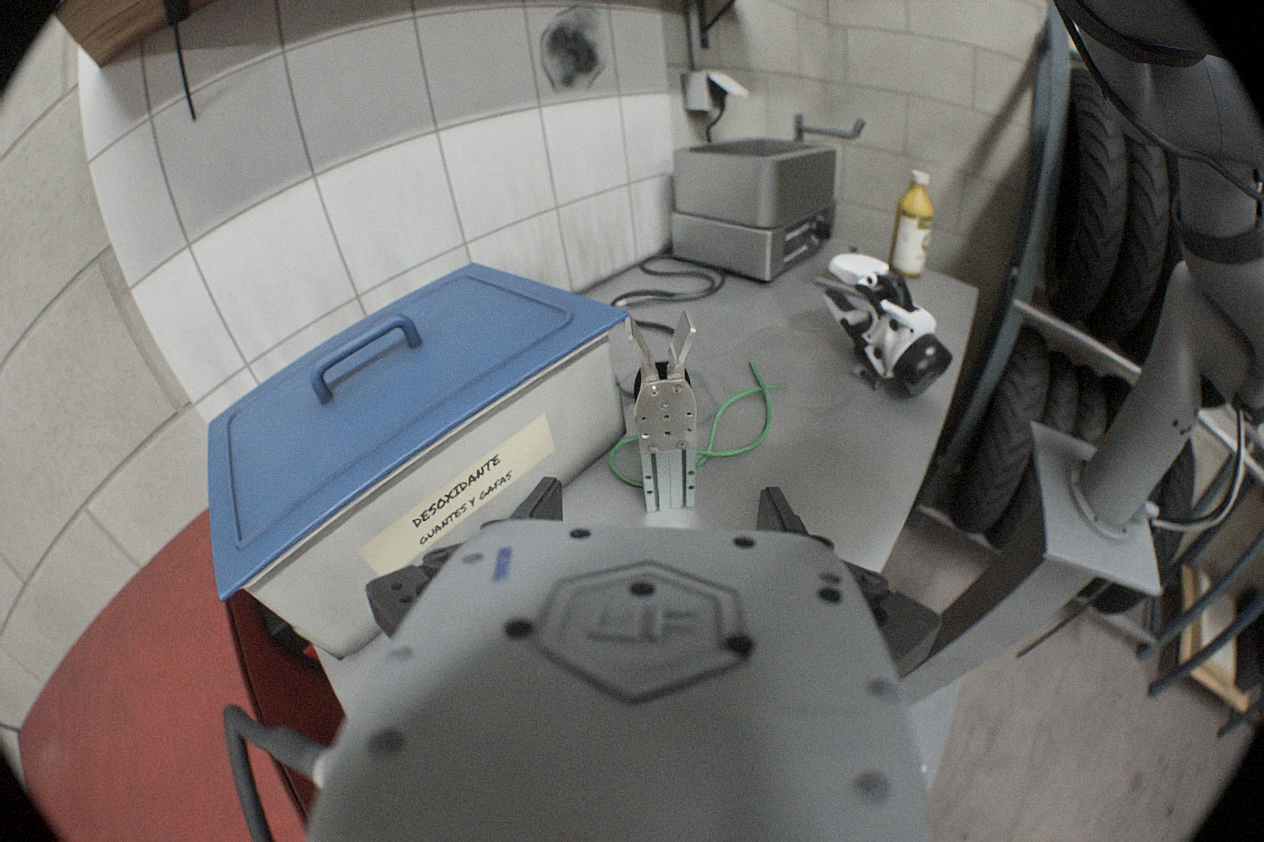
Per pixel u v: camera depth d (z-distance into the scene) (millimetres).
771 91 801
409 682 58
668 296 628
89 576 215
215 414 338
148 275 226
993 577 486
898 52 765
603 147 575
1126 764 329
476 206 485
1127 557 244
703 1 538
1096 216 355
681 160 606
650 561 96
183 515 333
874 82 883
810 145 674
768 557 97
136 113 134
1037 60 459
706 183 603
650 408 286
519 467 334
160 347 263
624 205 659
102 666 163
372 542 255
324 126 304
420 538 286
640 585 87
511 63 410
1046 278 684
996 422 744
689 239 693
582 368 340
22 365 111
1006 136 697
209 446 279
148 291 232
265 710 201
